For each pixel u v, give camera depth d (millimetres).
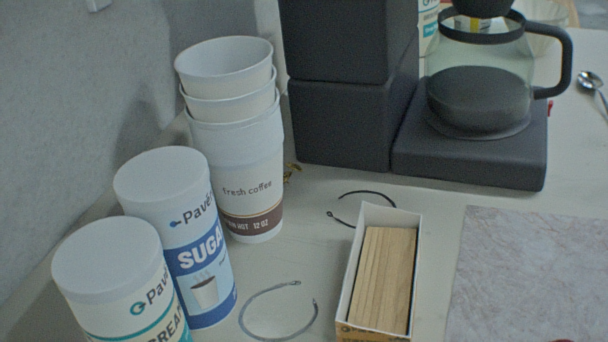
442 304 507
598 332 454
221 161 528
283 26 608
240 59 559
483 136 644
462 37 598
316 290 537
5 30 391
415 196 642
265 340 491
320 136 673
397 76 652
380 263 526
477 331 474
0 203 406
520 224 582
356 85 621
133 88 559
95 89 503
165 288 386
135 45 554
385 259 530
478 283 521
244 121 503
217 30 714
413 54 733
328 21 585
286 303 527
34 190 441
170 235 441
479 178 629
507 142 634
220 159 526
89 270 360
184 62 531
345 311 483
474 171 627
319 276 552
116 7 517
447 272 539
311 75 630
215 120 505
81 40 476
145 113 585
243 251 593
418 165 648
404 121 694
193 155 467
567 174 647
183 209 434
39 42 428
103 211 503
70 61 466
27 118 426
